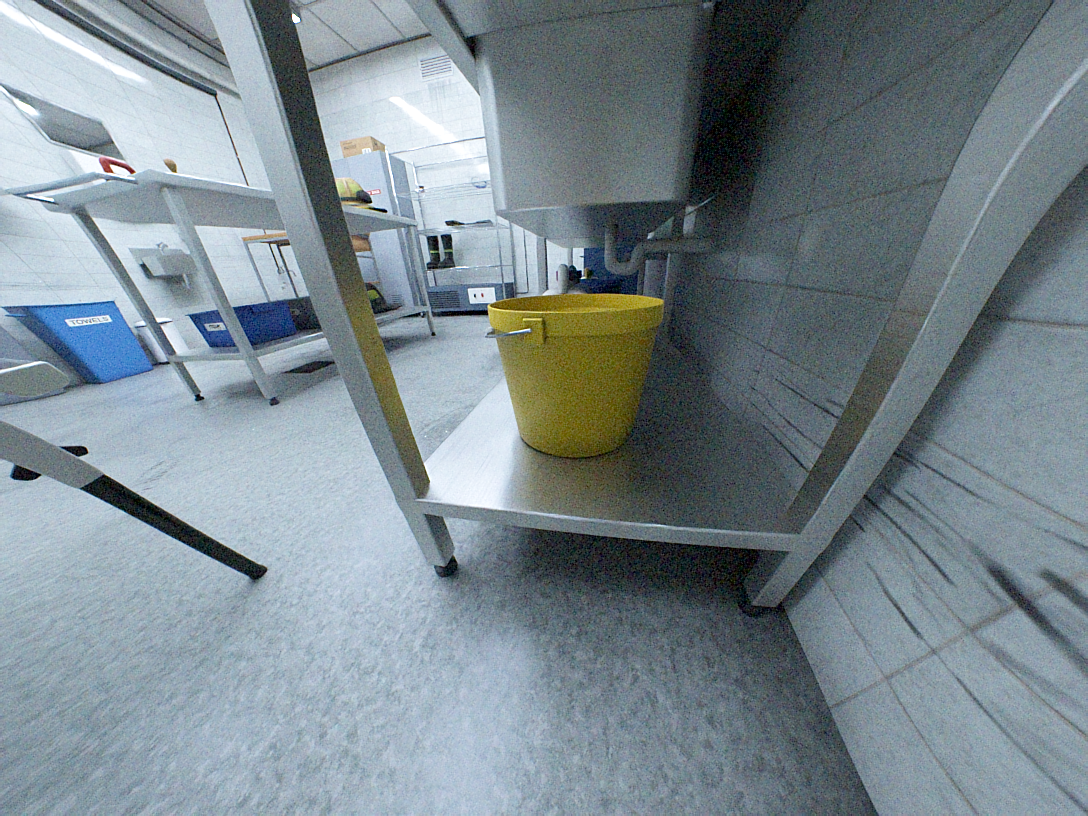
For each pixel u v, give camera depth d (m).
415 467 0.357
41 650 0.331
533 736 0.285
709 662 0.340
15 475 0.243
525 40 0.400
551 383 0.359
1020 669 0.144
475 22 0.378
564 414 0.383
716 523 0.311
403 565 0.483
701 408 0.568
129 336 1.752
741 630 0.371
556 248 3.256
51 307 1.418
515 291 3.546
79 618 0.367
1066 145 0.117
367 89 2.671
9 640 0.344
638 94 0.419
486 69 0.429
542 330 0.309
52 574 0.432
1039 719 0.137
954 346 0.172
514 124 0.467
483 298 3.221
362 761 0.261
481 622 0.399
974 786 0.158
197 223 1.155
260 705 0.296
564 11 0.365
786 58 0.392
